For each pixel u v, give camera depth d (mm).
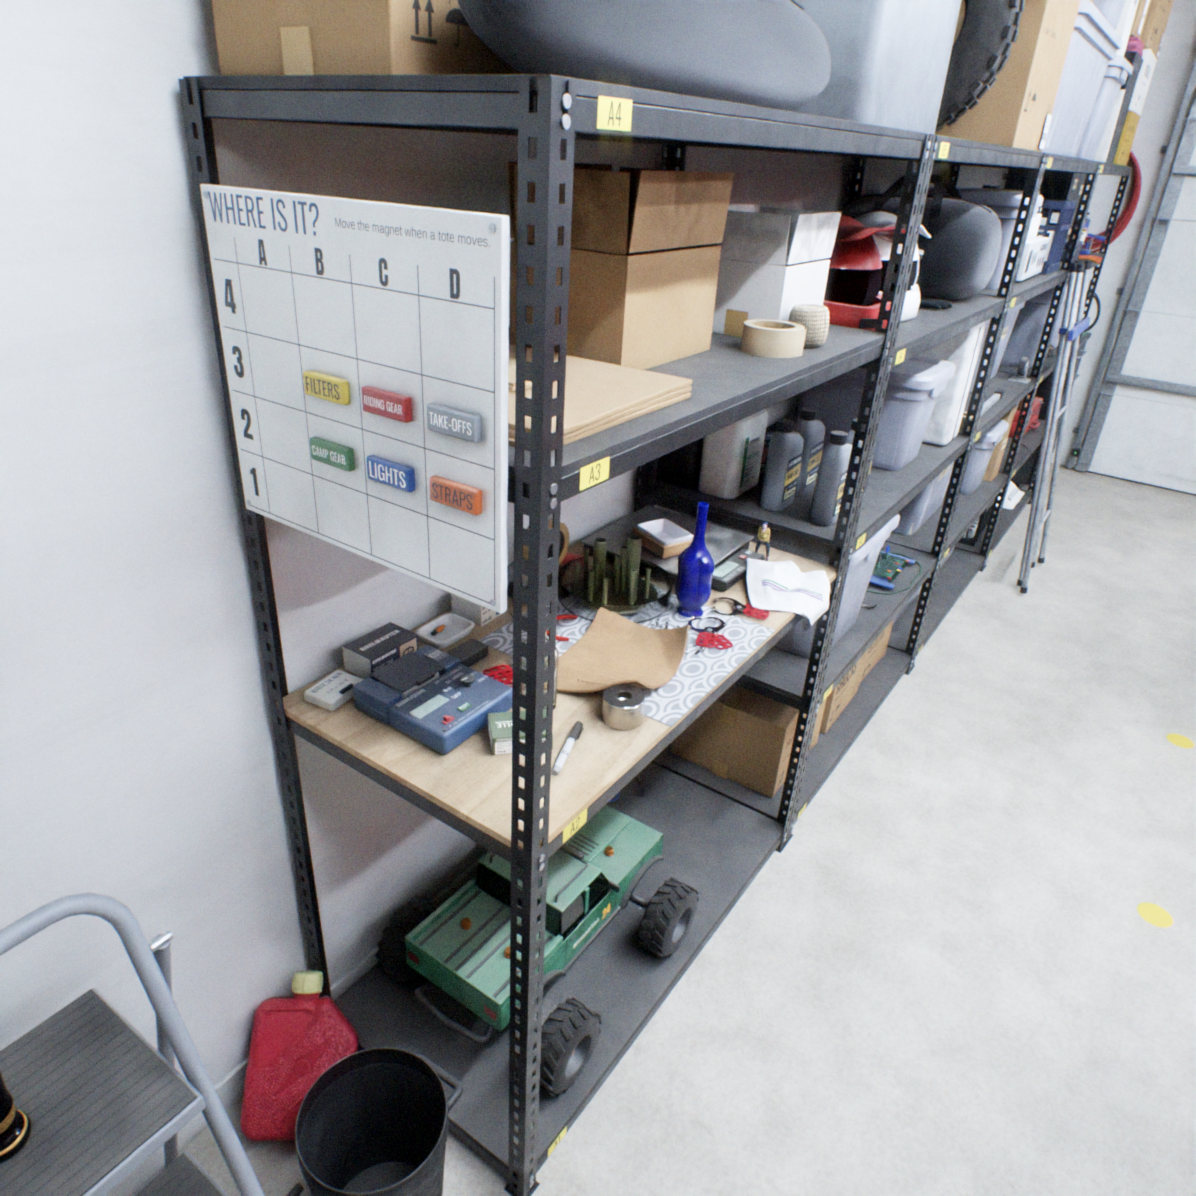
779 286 1623
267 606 1378
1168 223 5034
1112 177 5154
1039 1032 1996
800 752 2316
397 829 1951
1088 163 3230
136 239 1092
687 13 989
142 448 1186
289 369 1099
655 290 1367
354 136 1305
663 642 1704
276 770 1585
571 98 791
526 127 795
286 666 1527
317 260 996
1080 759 2938
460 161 1493
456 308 899
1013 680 3373
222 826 1519
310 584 1513
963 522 3485
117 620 1234
